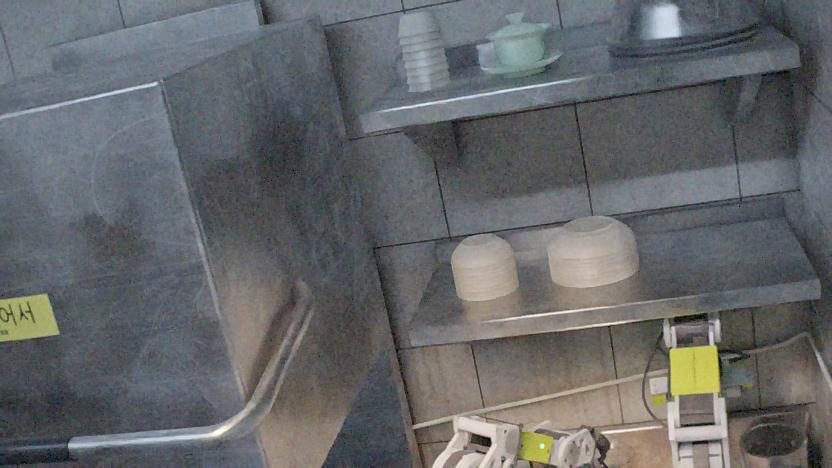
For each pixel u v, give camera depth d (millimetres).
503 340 1794
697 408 1352
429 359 1833
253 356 1147
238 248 1148
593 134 1643
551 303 1469
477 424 1384
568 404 1812
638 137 1630
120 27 1729
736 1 1330
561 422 1827
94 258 1084
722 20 1315
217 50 1252
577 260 1493
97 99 1021
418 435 1890
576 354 1777
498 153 1683
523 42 1401
